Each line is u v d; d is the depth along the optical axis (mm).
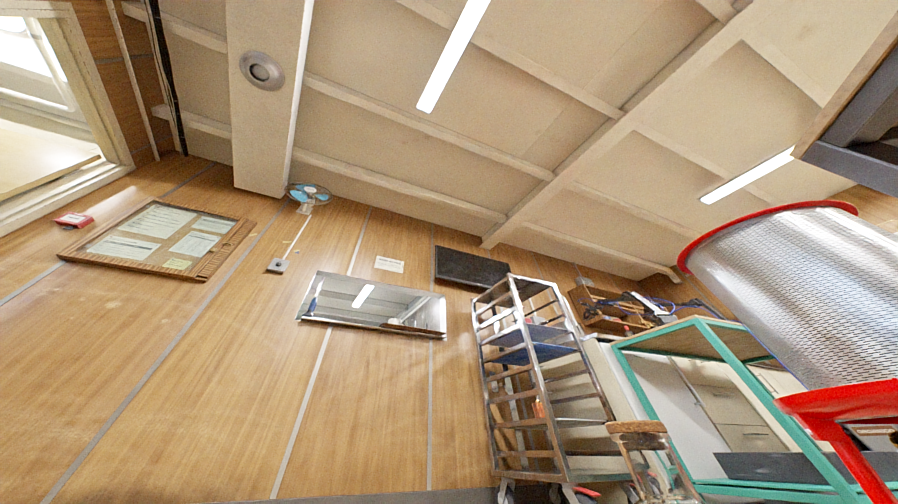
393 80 1708
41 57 1598
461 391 1589
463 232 2871
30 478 837
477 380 1681
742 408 1644
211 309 1380
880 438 1705
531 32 1516
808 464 928
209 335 1295
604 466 1280
